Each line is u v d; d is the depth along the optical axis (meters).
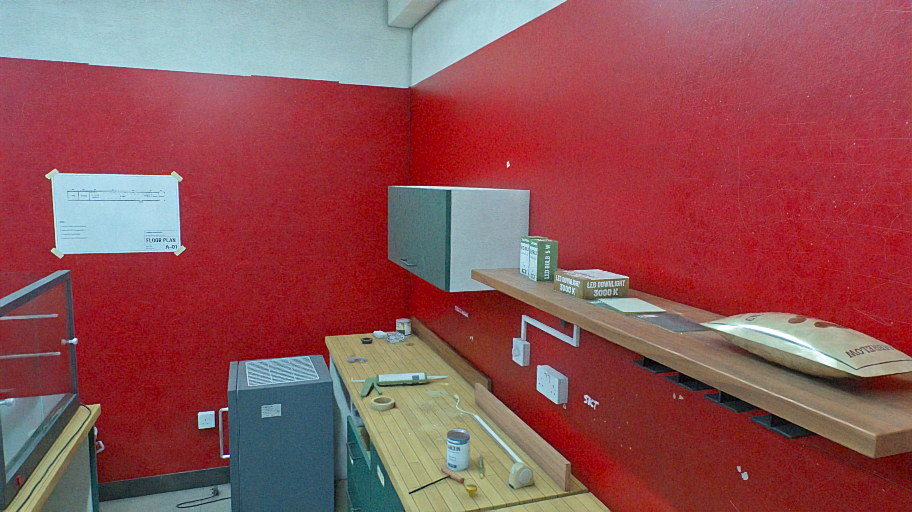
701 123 1.332
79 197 3.118
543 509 1.695
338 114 3.512
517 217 2.139
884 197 0.954
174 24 3.168
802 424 0.763
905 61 0.918
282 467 2.944
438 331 3.232
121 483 3.355
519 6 2.190
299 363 3.237
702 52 1.324
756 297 1.199
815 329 0.867
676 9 1.399
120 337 3.266
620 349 1.645
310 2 3.383
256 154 3.386
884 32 0.947
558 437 1.991
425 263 2.300
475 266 2.108
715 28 1.285
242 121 3.340
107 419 3.295
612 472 1.696
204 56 3.235
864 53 0.979
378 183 3.643
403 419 2.314
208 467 3.511
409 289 3.794
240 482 2.903
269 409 2.887
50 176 3.062
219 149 3.318
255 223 3.430
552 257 1.672
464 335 2.841
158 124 3.201
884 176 0.953
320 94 3.464
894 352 0.817
